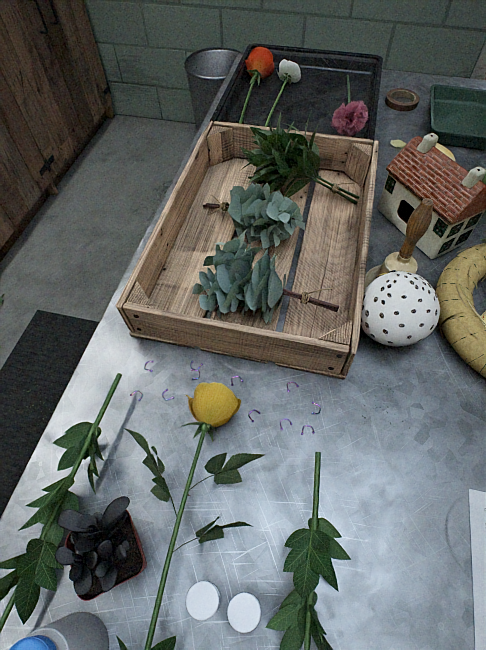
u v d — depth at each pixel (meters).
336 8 1.790
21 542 0.435
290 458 0.479
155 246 0.580
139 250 0.661
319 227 0.670
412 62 1.895
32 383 1.520
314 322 0.570
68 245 1.906
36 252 1.885
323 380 0.532
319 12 1.817
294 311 0.581
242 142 0.743
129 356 0.556
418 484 0.461
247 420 0.504
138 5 1.963
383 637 0.386
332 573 0.395
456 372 0.535
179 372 0.541
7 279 1.801
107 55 2.201
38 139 1.859
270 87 0.919
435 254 0.628
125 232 1.945
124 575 0.376
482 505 0.446
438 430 0.494
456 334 0.526
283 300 0.602
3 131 1.653
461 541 0.429
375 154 0.667
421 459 0.475
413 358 0.547
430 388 0.523
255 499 0.455
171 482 0.466
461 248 0.652
